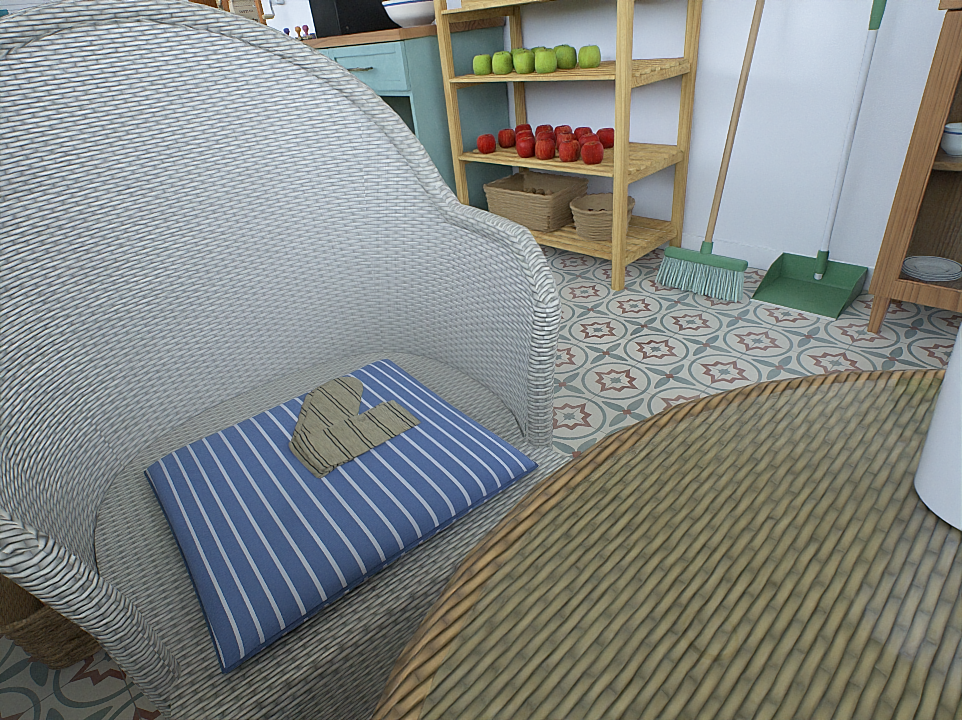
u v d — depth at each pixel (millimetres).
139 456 794
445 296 871
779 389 381
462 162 2278
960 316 1590
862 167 1658
